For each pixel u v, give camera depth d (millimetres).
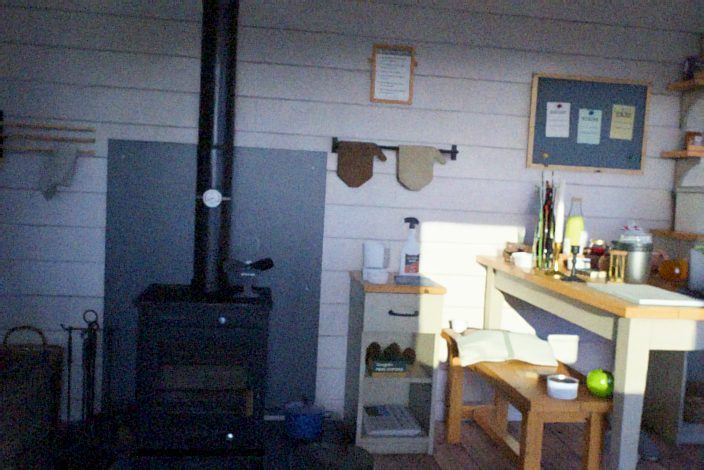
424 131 2857
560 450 2705
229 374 2504
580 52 2928
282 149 2749
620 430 1823
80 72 2639
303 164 2766
